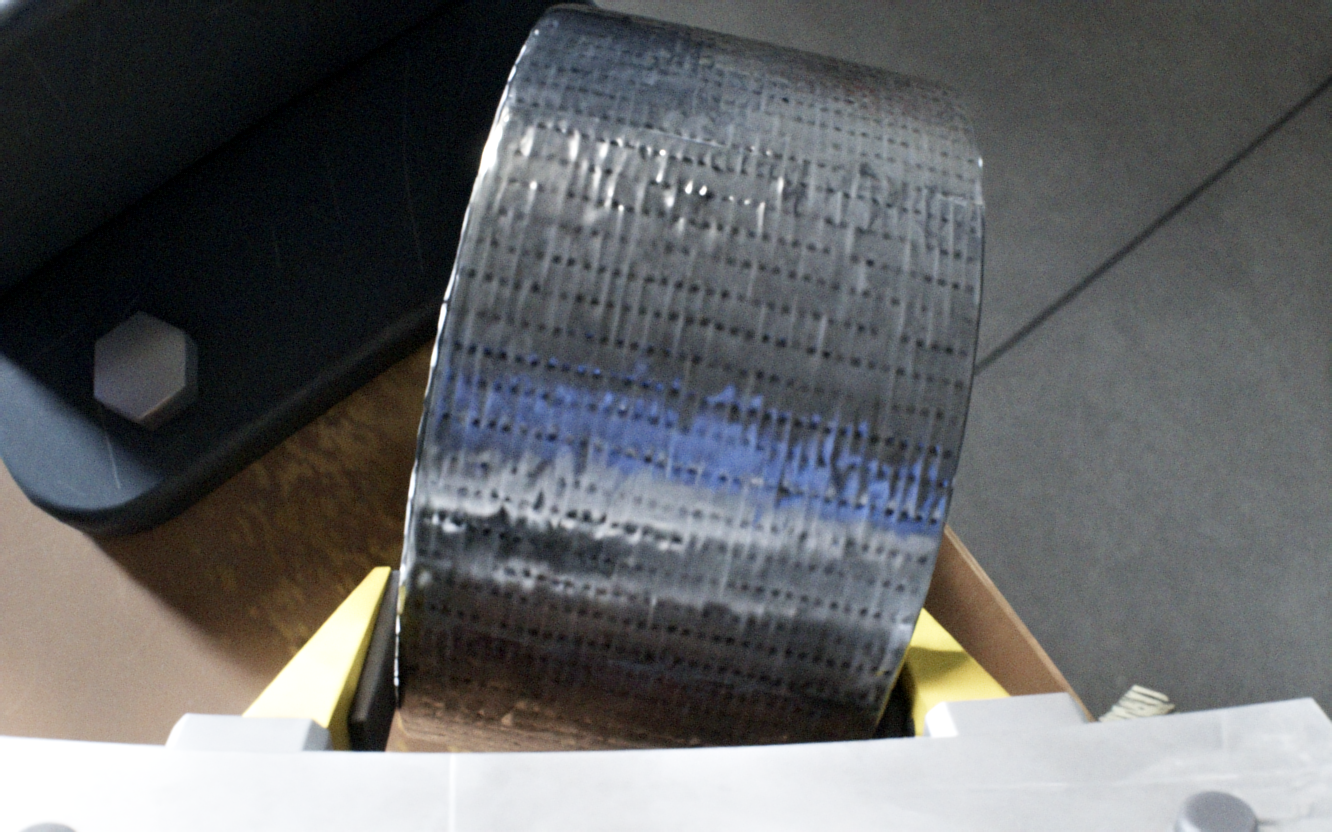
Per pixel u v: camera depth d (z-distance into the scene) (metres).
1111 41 1.232
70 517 0.179
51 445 0.180
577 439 0.109
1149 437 1.115
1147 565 1.082
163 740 0.184
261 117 0.194
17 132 0.152
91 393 0.183
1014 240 1.155
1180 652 1.063
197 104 0.178
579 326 0.109
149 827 0.077
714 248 0.111
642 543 0.111
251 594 0.192
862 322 0.111
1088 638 1.059
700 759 0.086
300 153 0.197
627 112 0.117
